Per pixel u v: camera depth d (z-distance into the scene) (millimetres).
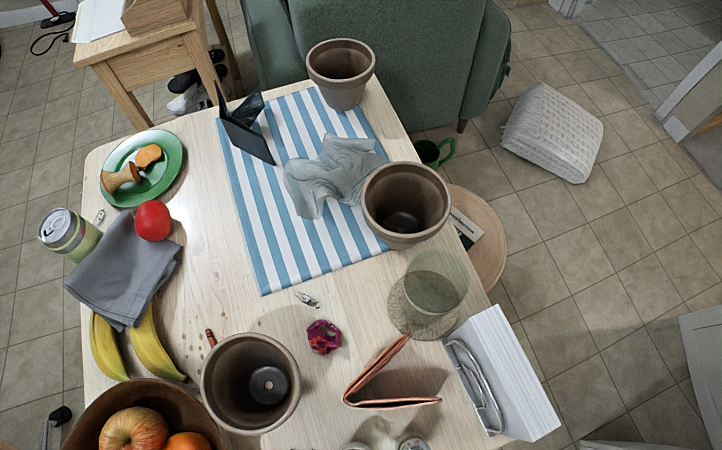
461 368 469
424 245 558
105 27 756
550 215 1401
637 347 1142
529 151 1474
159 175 619
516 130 1447
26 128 1691
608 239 1346
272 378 464
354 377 471
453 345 473
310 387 465
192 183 616
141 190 605
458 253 551
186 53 839
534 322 1209
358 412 449
